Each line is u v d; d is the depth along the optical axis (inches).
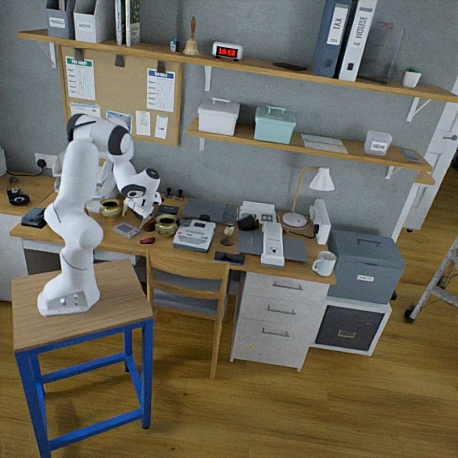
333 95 79.13
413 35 72.35
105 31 71.24
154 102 82.41
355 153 76.14
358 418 80.59
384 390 87.47
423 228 159.13
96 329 54.10
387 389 87.81
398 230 104.18
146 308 58.75
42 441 61.26
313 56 75.10
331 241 89.20
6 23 77.10
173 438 72.14
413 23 71.34
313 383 86.63
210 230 76.57
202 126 74.98
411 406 84.76
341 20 63.31
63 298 55.18
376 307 86.48
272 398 82.04
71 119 49.60
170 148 88.05
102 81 81.03
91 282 56.77
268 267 73.00
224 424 75.74
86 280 55.68
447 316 112.68
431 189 147.29
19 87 83.59
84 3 68.98
